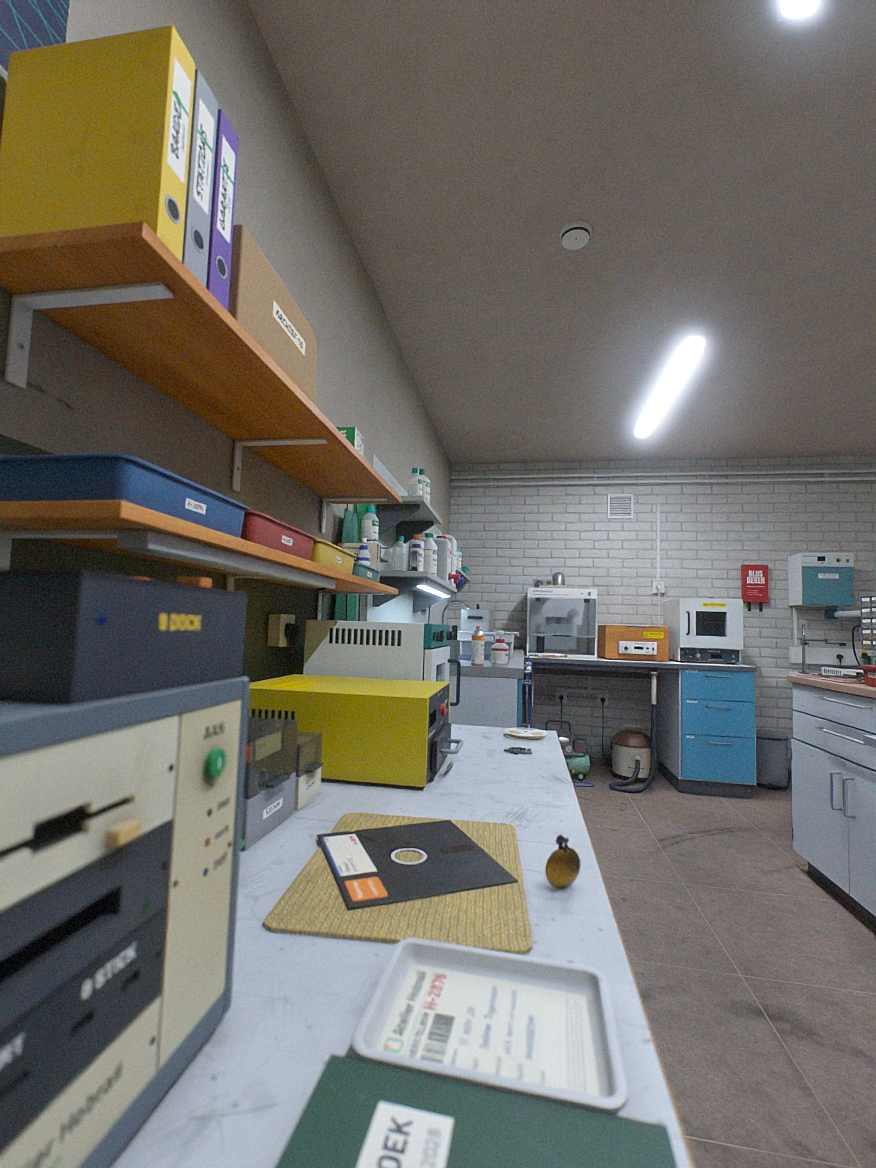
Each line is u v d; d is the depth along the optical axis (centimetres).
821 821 219.6
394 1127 30.0
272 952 48.1
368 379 215.5
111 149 60.3
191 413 102.7
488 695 208.5
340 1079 33.1
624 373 285.7
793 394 303.6
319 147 155.9
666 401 318.3
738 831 284.6
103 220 59.7
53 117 62.0
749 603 403.3
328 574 109.6
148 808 30.7
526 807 89.6
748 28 121.8
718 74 132.0
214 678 37.7
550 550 435.3
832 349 255.2
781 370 276.9
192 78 63.9
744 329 241.0
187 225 63.6
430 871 63.5
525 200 172.7
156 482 60.6
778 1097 120.7
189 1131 31.1
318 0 119.1
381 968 46.4
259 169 126.3
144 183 59.2
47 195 61.3
